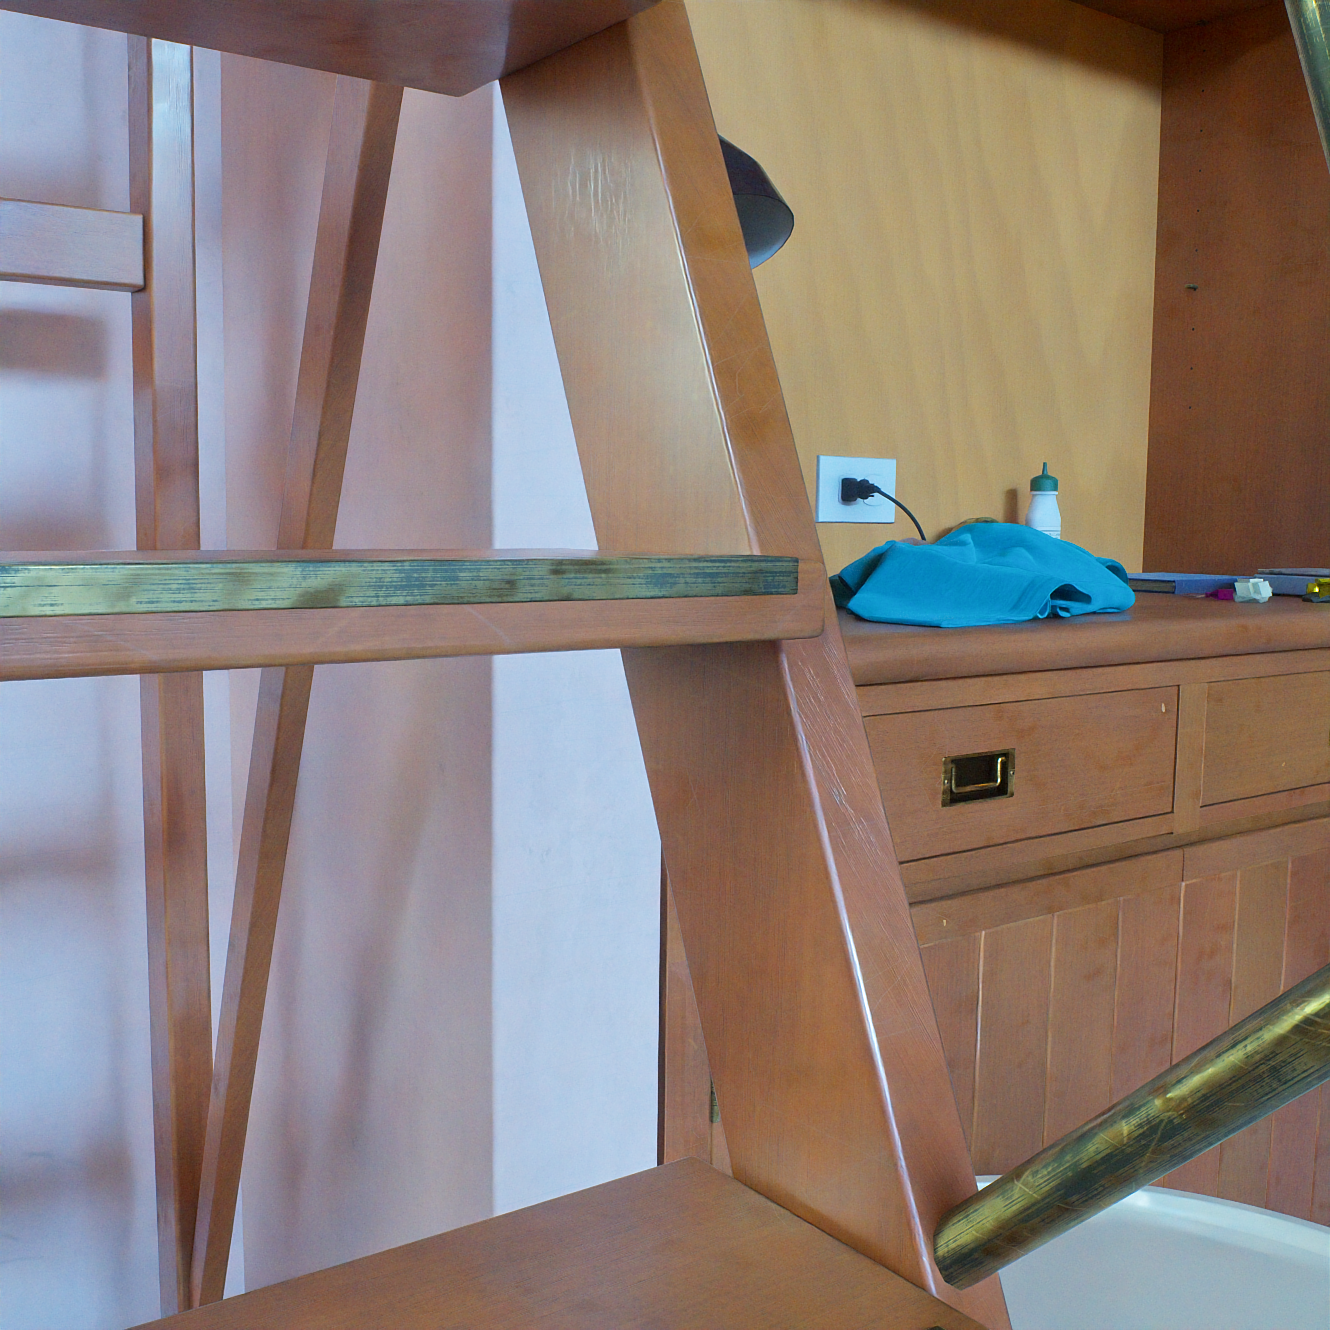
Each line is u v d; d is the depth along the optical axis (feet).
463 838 2.916
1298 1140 4.776
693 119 1.687
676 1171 1.625
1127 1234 3.319
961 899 3.651
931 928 3.594
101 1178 3.897
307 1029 3.656
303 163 3.394
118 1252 3.943
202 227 3.824
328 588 1.125
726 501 1.574
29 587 0.995
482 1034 2.896
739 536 1.559
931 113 5.329
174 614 1.060
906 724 3.473
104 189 3.667
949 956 3.644
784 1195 1.556
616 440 1.738
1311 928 4.690
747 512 1.553
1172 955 4.230
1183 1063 1.182
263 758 2.808
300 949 3.664
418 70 1.861
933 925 3.597
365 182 2.342
